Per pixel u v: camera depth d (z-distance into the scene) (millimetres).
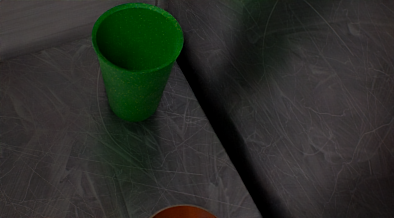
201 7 860
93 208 823
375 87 602
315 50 667
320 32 651
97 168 849
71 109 887
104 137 871
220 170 859
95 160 854
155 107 876
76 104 891
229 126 886
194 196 840
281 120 763
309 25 664
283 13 698
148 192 838
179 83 918
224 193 845
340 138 671
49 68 915
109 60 865
